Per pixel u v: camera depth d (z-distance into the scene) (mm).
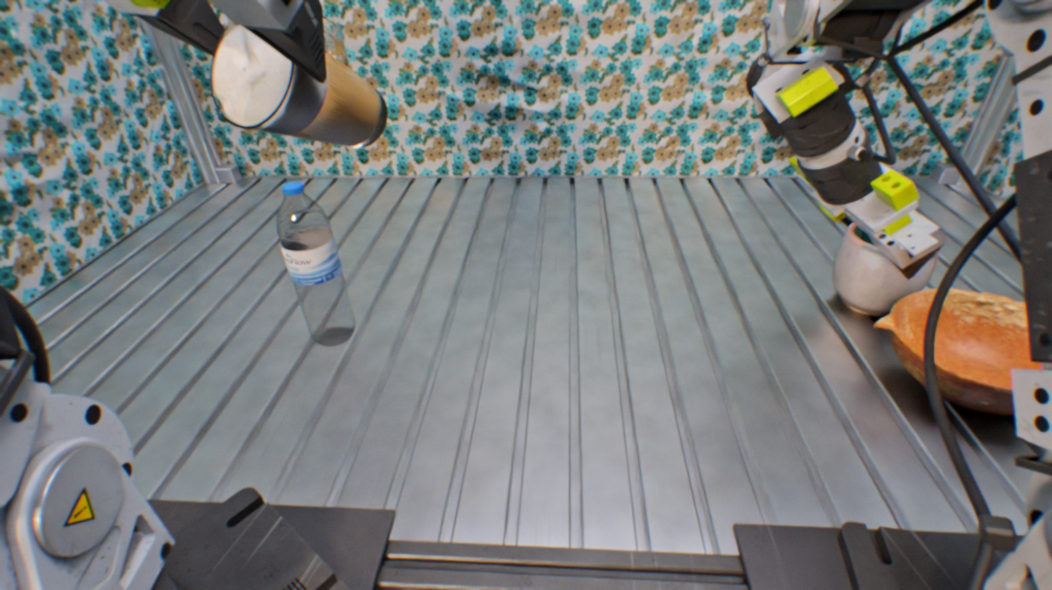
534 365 537
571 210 860
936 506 398
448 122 901
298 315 618
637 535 397
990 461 432
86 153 726
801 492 410
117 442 242
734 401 491
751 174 920
